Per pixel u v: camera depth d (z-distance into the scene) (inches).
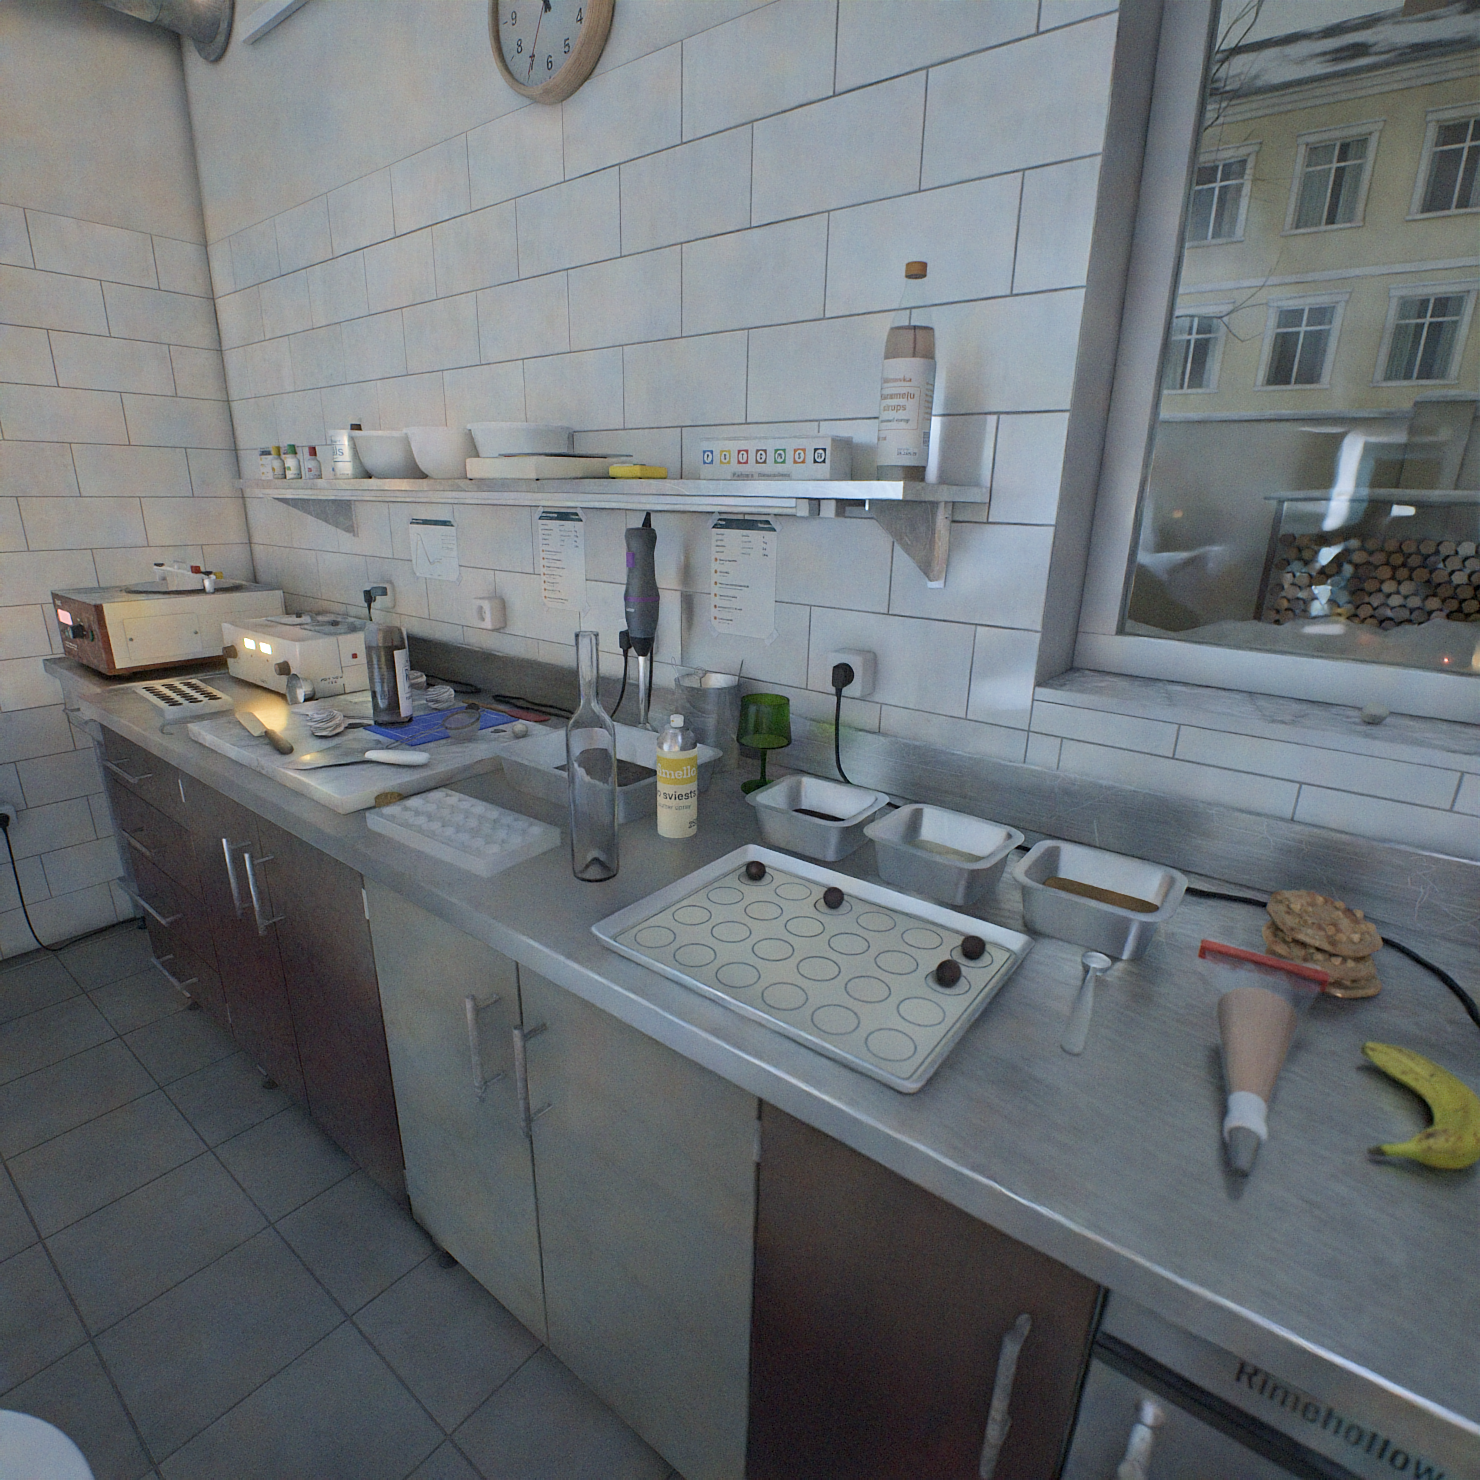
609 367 60.37
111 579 94.32
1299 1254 20.68
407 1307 54.59
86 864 98.06
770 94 47.61
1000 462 44.53
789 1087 27.03
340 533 90.49
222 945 66.87
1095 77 37.55
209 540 101.76
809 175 47.34
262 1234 59.64
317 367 85.55
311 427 89.15
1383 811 37.41
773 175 48.73
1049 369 41.88
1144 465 47.24
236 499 103.26
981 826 42.22
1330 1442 20.30
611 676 67.85
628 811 47.19
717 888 39.56
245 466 101.43
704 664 61.42
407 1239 59.70
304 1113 71.61
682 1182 34.12
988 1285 25.26
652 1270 37.26
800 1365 32.12
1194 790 42.31
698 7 49.26
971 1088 26.59
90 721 82.23
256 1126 69.93
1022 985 32.38
